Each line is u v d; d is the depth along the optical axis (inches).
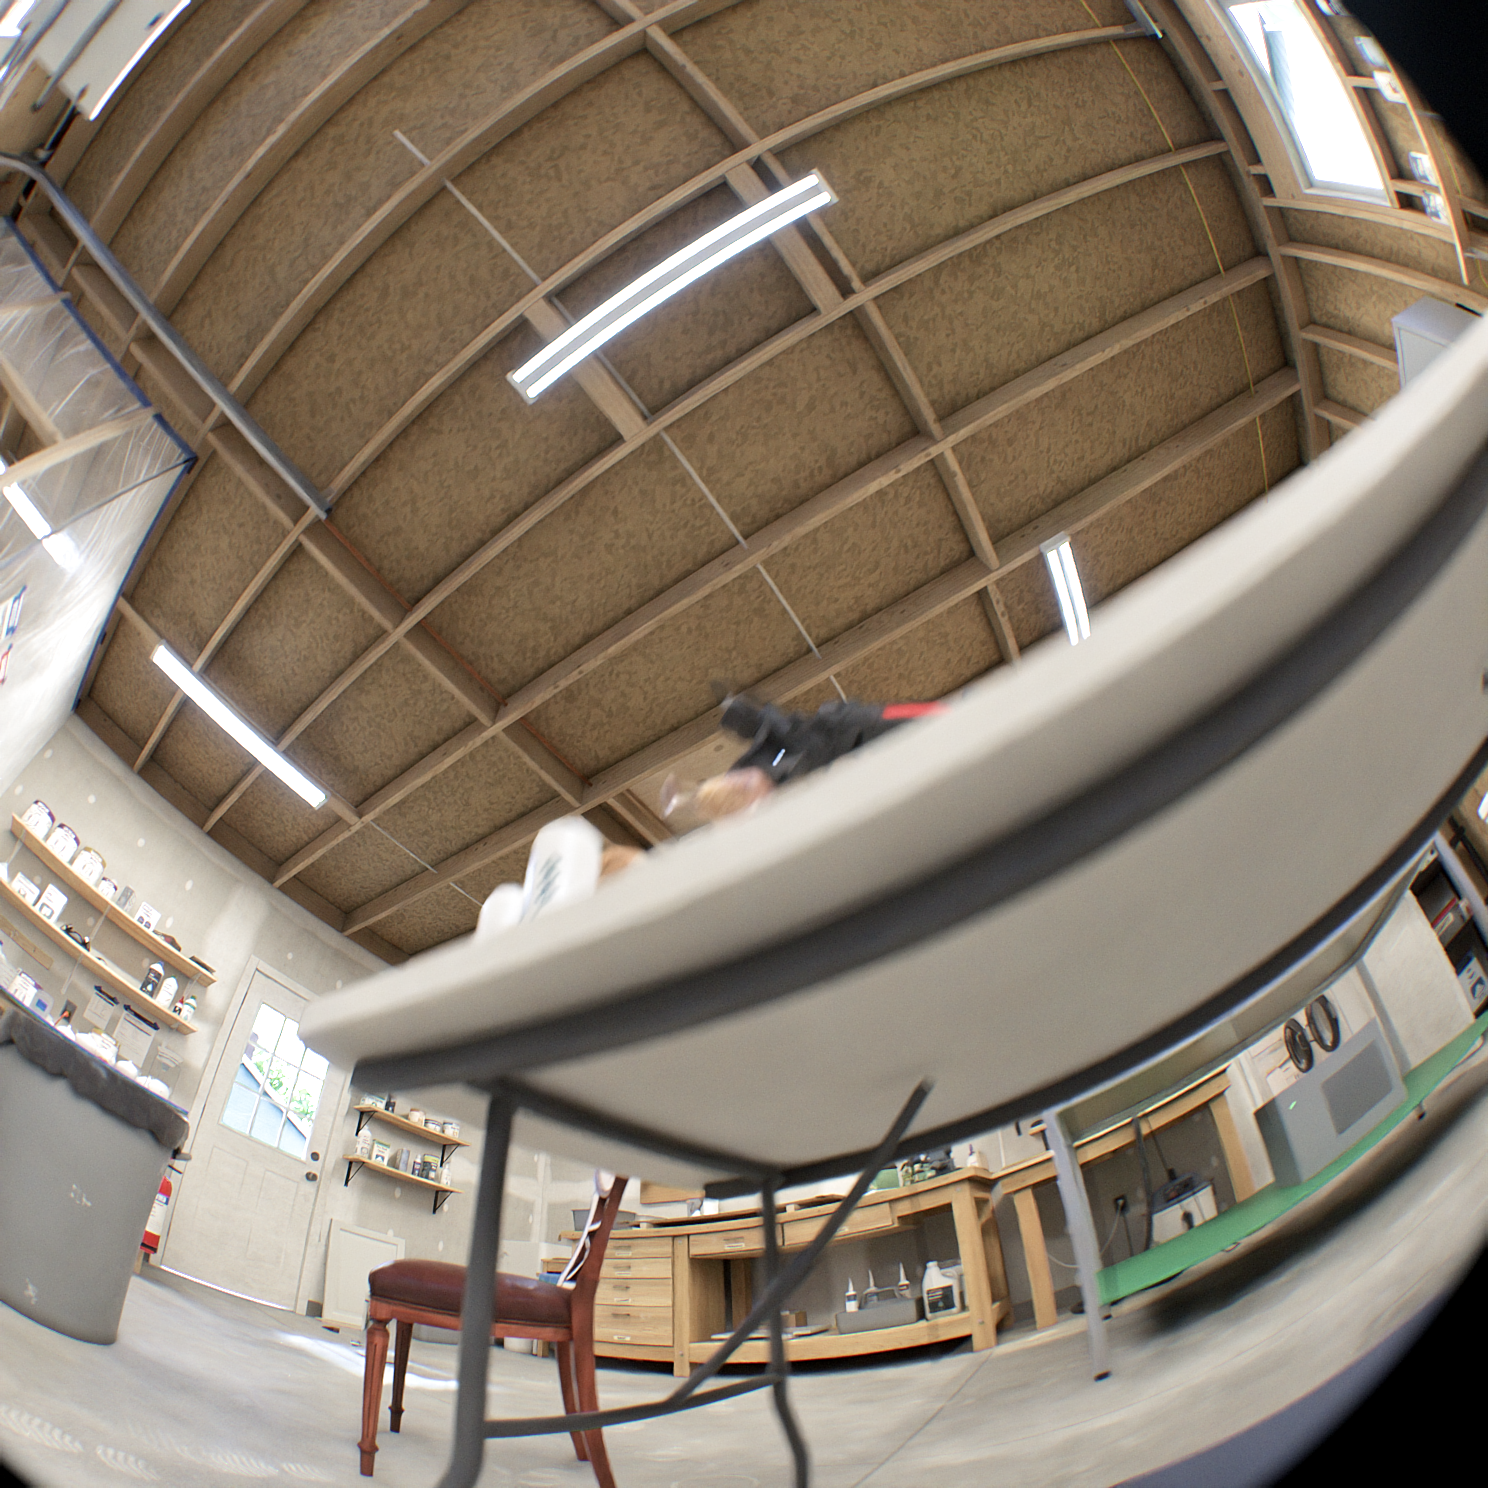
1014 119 47.85
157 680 107.22
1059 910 12.76
